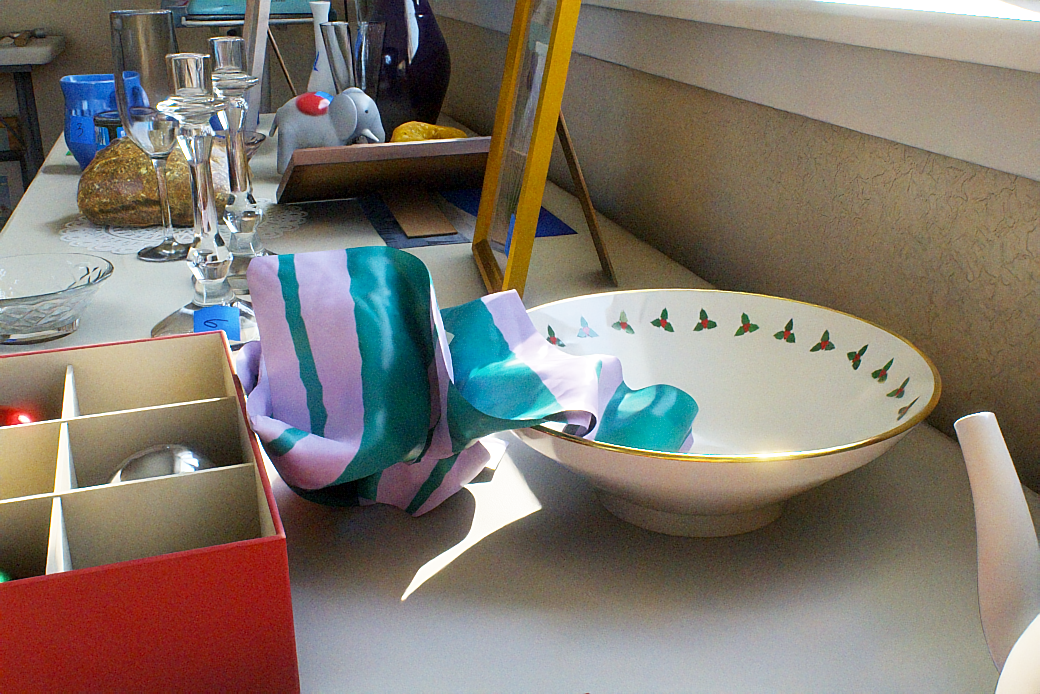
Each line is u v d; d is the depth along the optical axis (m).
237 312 0.803
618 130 1.165
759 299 0.649
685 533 0.534
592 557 0.519
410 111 1.547
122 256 1.024
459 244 1.053
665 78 1.035
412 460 0.526
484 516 0.556
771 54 0.815
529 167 0.798
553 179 1.400
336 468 0.481
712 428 0.617
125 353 0.593
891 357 0.577
